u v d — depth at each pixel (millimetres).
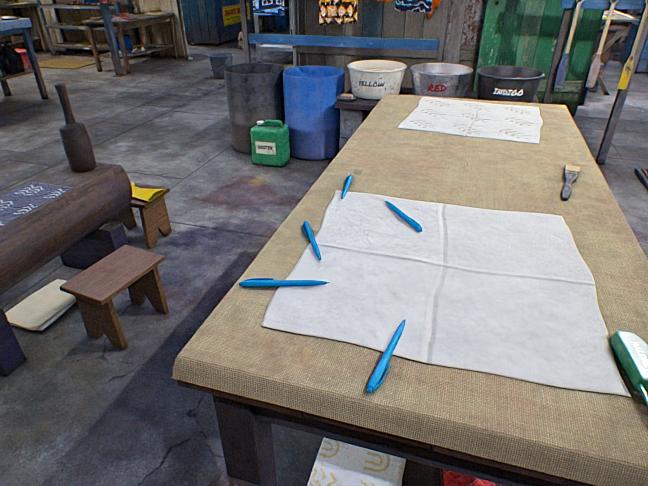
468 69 2987
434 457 600
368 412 534
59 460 1348
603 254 794
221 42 8207
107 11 5610
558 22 3906
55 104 4801
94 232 2109
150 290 1870
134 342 1768
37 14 7447
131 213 2502
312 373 568
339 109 3265
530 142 1283
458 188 1030
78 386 1585
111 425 1450
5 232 1571
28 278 2134
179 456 1357
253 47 7985
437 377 561
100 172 1990
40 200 1753
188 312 1918
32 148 3650
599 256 789
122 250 1842
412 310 667
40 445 1391
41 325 1836
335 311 667
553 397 534
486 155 1206
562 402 528
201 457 1353
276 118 3405
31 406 1514
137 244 2387
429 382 555
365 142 1298
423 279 733
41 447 1385
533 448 488
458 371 568
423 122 1452
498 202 969
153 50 6539
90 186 1903
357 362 583
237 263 2229
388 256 791
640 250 804
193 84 5557
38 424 1455
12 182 3078
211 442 1396
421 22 4296
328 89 3127
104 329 1717
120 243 2080
